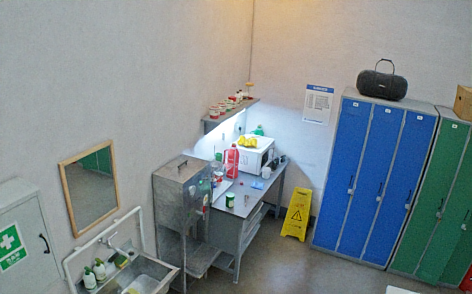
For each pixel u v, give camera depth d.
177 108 2.467
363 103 2.649
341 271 3.144
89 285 1.875
